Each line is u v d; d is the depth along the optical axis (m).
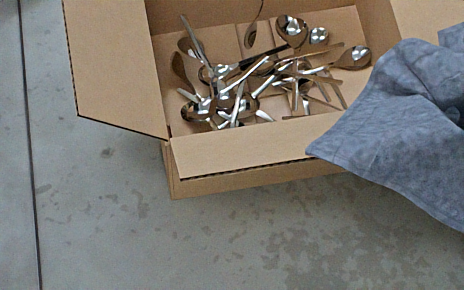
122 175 1.338
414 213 1.322
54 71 1.405
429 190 1.094
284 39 1.415
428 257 1.296
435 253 1.298
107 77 1.141
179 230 1.306
